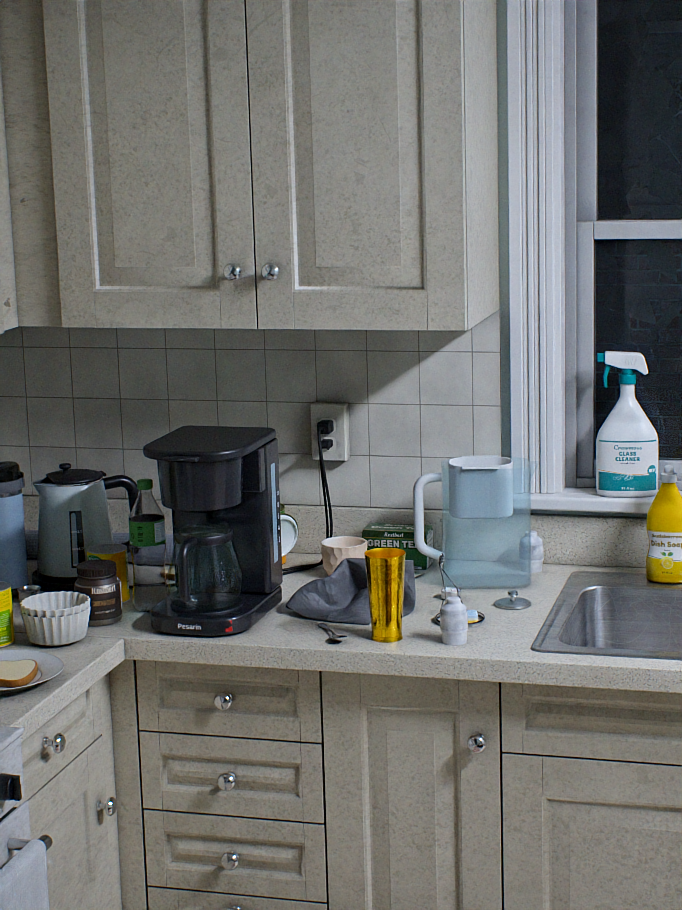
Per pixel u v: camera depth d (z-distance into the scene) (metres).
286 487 3.701
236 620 3.148
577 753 3.038
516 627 3.157
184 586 3.108
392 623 3.086
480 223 3.301
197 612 3.169
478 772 3.093
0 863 2.650
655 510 3.377
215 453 3.085
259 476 3.203
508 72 3.395
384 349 3.585
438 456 3.599
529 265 3.462
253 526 3.255
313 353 3.627
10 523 3.406
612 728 3.019
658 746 2.997
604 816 3.052
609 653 2.987
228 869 3.227
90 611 3.228
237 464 3.140
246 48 3.210
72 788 3.098
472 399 3.557
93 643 3.137
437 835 3.140
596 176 3.518
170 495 3.133
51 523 3.451
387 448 3.625
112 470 3.799
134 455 3.779
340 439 3.617
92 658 3.053
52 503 3.446
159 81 3.264
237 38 3.207
